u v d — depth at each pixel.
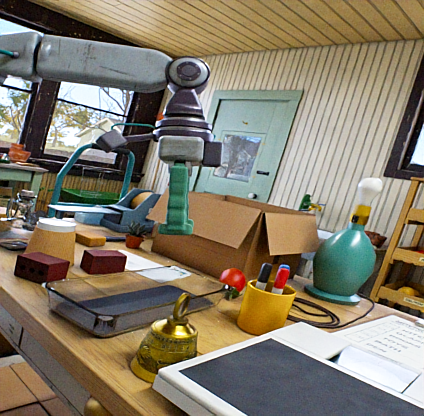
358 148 2.962
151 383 0.450
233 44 3.627
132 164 1.692
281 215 0.932
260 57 3.667
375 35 2.818
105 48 0.436
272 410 0.369
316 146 3.197
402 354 0.658
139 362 0.464
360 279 0.907
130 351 0.517
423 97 2.716
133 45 4.099
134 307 0.662
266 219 0.882
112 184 4.453
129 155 1.657
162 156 0.427
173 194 0.424
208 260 0.971
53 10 3.452
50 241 0.791
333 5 2.472
